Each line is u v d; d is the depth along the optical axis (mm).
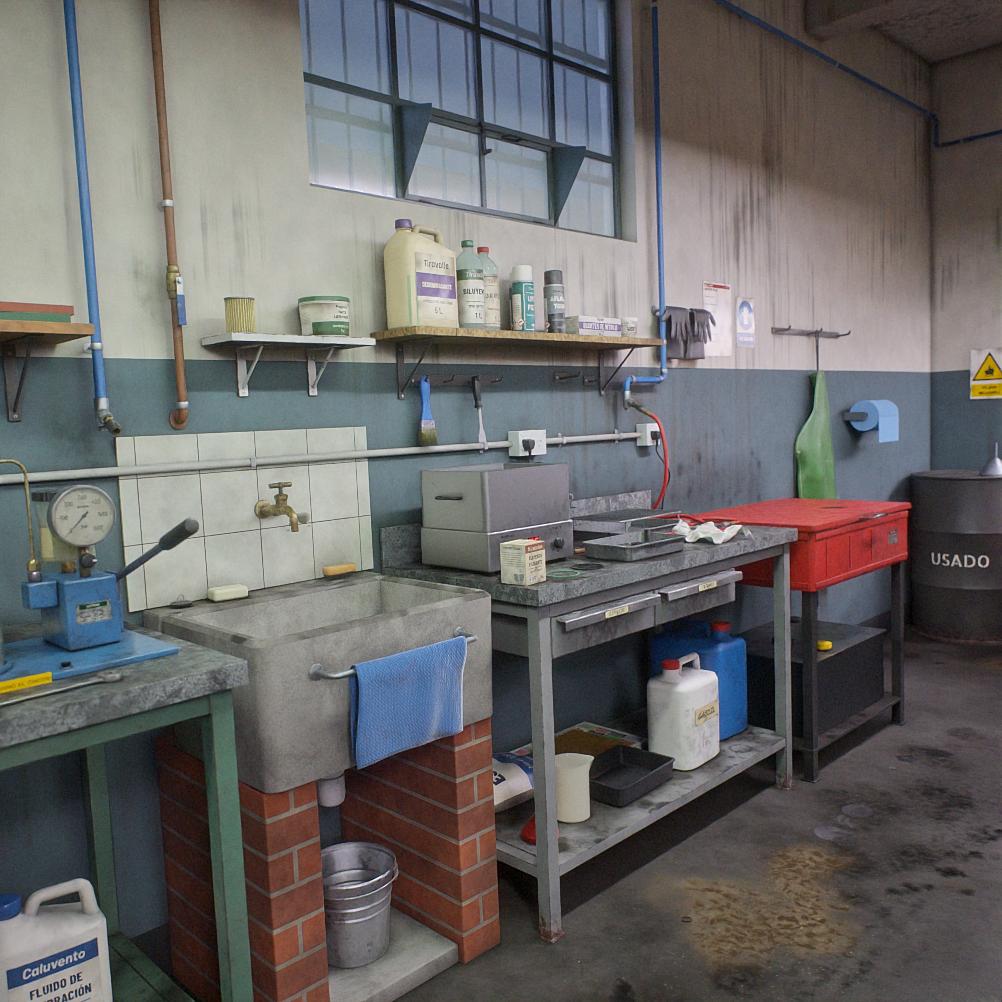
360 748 1754
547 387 2989
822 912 2287
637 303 3315
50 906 1637
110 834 1954
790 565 3052
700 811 2892
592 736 3021
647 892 2418
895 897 2342
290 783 1748
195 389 2130
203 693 1441
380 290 2497
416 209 2576
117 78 1979
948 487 4723
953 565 4741
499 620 2295
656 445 3321
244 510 2221
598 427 3182
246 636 1753
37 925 1554
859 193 4574
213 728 1477
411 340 2488
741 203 3792
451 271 2467
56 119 1894
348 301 2269
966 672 4245
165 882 2120
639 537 2709
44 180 1882
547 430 2996
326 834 2434
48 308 1731
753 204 3860
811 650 3039
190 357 2119
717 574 2682
